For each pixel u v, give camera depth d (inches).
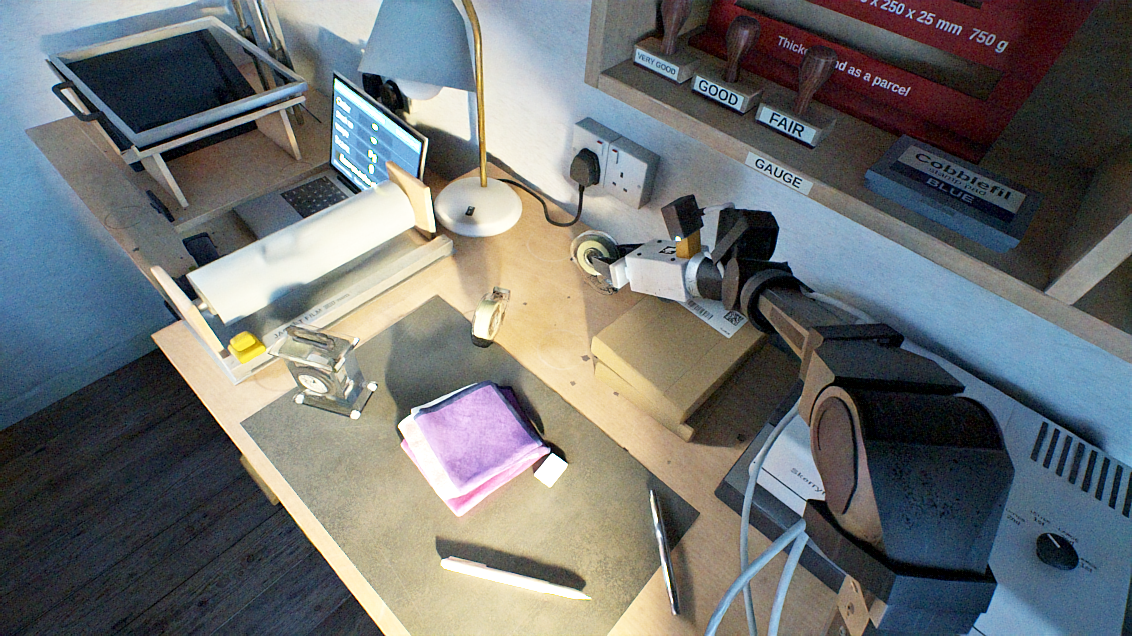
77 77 42.98
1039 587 18.83
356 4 44.86
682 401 26.95
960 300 24.92
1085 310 14.39
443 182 49.83
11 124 49.02
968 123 18.88
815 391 13.64
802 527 13.04
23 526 56.00
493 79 38.41
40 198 53.55
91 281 61.15
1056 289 14.42
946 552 11.15
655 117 20.13
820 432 13.14
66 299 60.27
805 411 14.09
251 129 51.17
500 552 24.27
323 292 33.03
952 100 18.83
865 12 19.15
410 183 34.06
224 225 43.97
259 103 43.50
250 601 53.35
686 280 26.25
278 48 47.07
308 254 30.44
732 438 28.98
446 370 30.20
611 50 20.60
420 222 36.14
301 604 53.53
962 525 11.20
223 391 28.32
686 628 22.98
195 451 62.54
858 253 27.02
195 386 28.38
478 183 39.55
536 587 23.11
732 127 18.93
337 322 31.67
